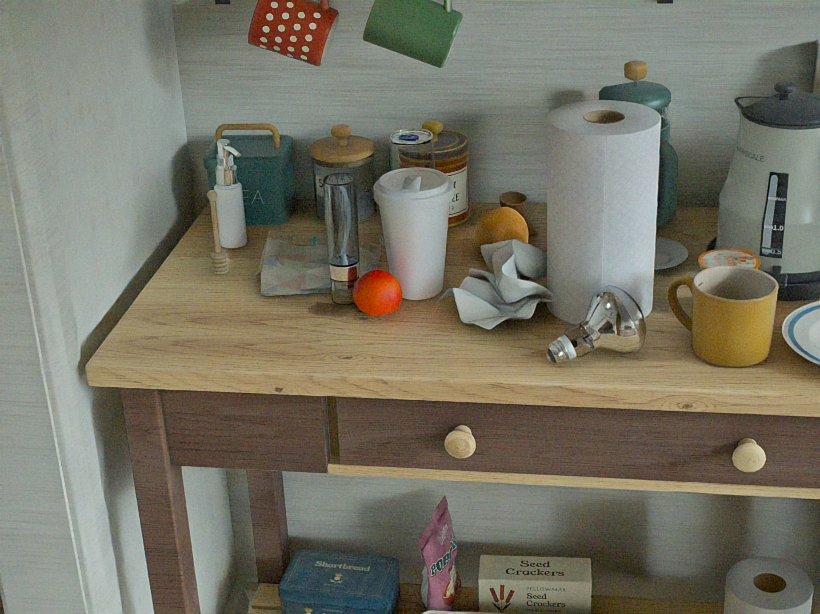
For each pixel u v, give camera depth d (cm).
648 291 155.1
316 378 146.8
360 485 215.5
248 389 148.8
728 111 180.0
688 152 183.3
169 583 165.5
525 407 147.6
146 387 150.7
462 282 161.0
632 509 209.9
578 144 145.5
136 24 171.9
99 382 151.3
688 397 141.1
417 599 212.7
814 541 207.5
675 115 181.3
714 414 144.5
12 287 142.7
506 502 212.8
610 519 211.3
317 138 190.4
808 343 145.8
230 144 186.6
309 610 206.2
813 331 148.9
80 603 160.9
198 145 193.6
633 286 152.7
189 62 188.2
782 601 173.2
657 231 178.3
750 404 140.4
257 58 186.5
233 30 185.2
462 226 182.4
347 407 151.0
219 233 178.6
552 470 150.6
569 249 151.5
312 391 147.6
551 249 154.4
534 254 158.0
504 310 158.4
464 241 177.8
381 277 157.0
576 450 149.0
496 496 212.6
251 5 183.3
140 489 159.8
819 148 153.1
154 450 157.0
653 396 141.7
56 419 150.1
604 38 178.1
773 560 180.9
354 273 159.1
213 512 212.2
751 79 177.6
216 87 189.2
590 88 181.4
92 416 161.5
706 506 207.6
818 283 157.4
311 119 189.2
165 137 184.2
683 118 181.3
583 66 180.2
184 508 164.5
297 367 148.3
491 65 182.0
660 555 212.9
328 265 159.8
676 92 179.9
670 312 156.9
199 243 180.5
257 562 216.2
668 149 167.8
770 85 177.6
